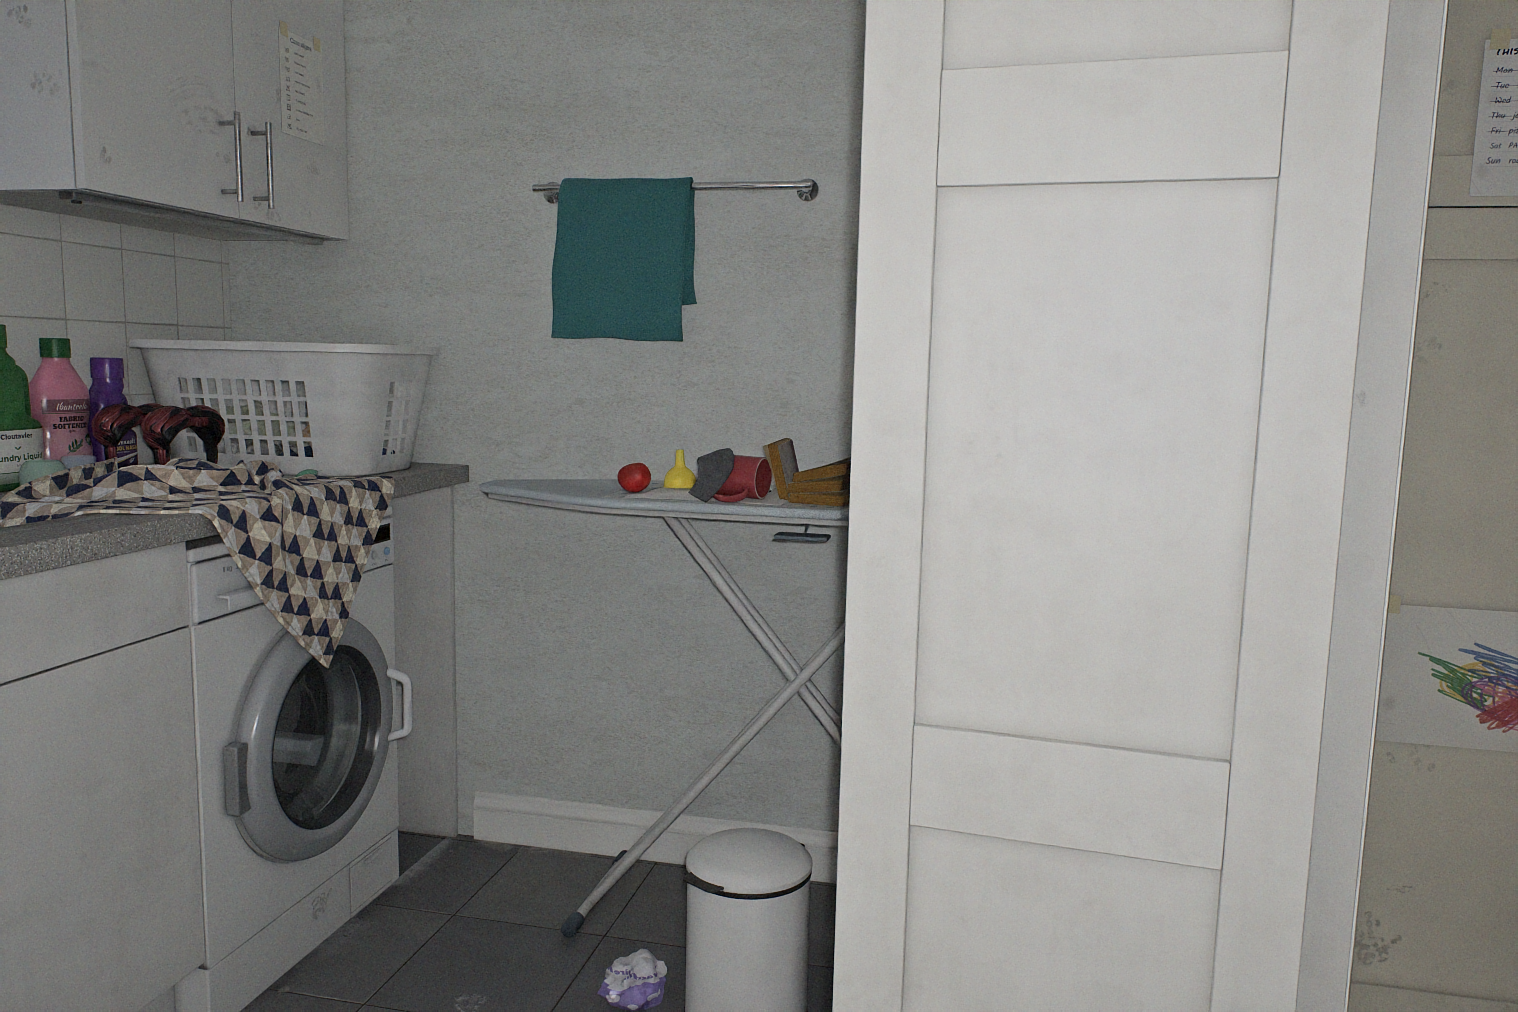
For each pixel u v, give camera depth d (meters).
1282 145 0.896
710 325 2.396
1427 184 1.028
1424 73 0.998
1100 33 0.935
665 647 2.512
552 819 2.610
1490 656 1.612
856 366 1.022
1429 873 1.676
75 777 1.544
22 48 1.803
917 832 1.069
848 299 2.325
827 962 2.149
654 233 2.312
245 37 2.169
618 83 2.374
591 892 2.357
